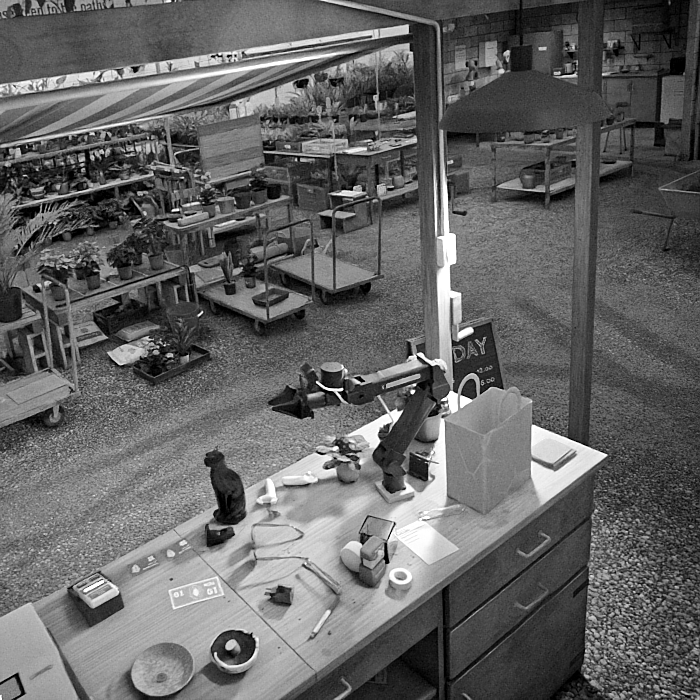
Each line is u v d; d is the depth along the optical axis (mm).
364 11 2087
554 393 4166
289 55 2074
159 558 1944
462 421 2016
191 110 3281
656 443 3565
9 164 9083
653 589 2705
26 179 9981
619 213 7332
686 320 4812
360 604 1694
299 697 1547
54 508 3747
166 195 10217
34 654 1402
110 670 1608
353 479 2142
